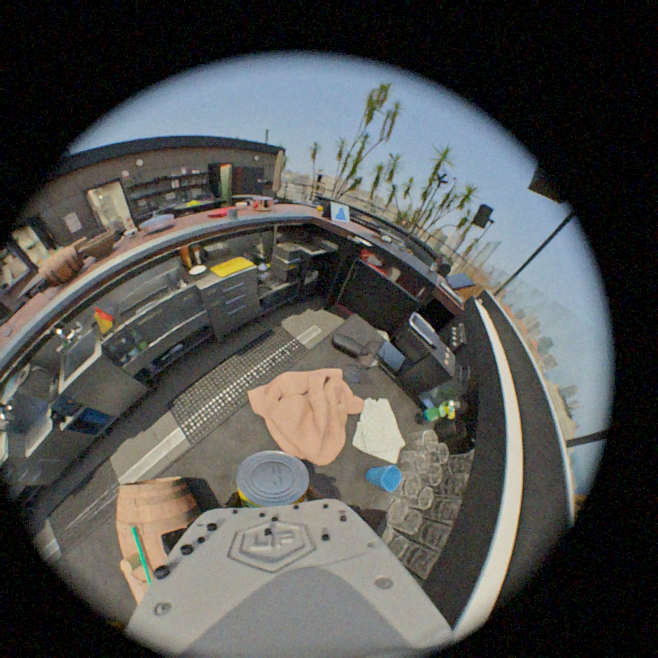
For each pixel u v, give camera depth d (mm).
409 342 454
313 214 1318
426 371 454
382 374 604
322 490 375
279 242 1557
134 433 972
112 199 2033
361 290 1788
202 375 1384
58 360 487
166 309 876
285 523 61
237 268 1055
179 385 1291
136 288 811
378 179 3114
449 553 115
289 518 67
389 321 1764
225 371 1449
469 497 178
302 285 1787
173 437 1128
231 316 1340
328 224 1224
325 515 67
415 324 433
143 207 1831
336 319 2050
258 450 405
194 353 1476
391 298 1566
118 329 650
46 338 354
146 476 837
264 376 1494
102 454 765
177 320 1015
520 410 232
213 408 1261
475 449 254
